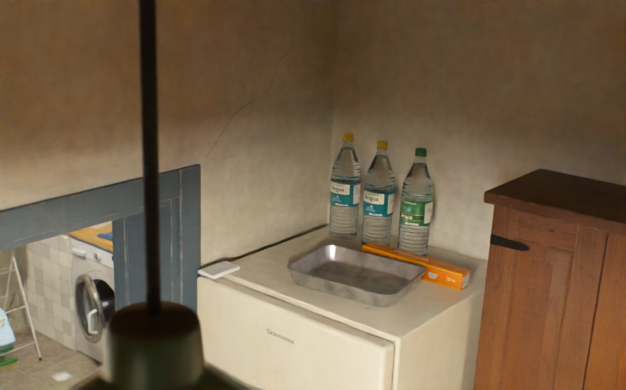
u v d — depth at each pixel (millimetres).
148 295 531
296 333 1979
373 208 2348
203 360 548
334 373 1928
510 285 2015
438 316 1991
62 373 5327
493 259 2028
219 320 2149
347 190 2412
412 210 2273
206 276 2157
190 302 2282
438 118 2385
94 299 5048
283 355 2024
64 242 5405
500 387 2102
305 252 2360
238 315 2098
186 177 2161
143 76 488
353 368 1887
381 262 2223
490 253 2030
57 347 5659
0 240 1772
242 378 2141
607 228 1808
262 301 2040
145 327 523
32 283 5775
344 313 1980
